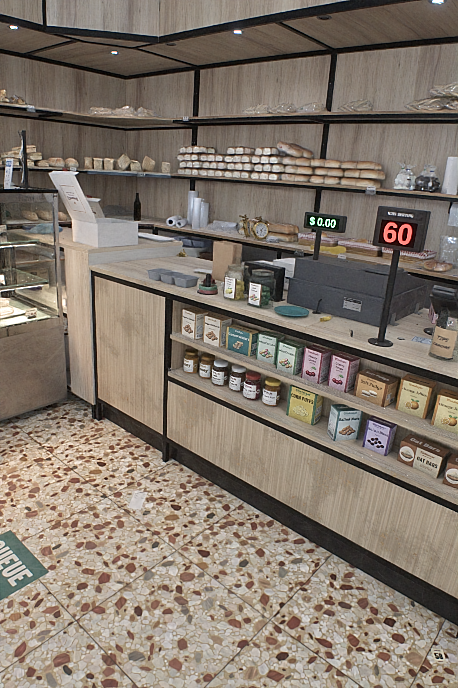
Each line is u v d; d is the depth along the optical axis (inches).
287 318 66.92
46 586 62.99
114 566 67.30
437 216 128.71
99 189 203.00
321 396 69.94
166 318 82.82
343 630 59.49
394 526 61.78
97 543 71.31
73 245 97.27
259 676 53.08
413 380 59.52
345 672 54.01
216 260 87.12
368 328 64.85
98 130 194.65
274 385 74.02
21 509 77.12
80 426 103.69
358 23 112.14
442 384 60.02
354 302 67.13
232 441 78.85
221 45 141.19
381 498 62.20
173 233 183.69
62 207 192.33
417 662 55.52
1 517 74.93
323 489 68.35
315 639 58.07
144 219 191.15
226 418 78.58
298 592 64.98
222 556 70.58
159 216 202.55
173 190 193.61
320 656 55.87
